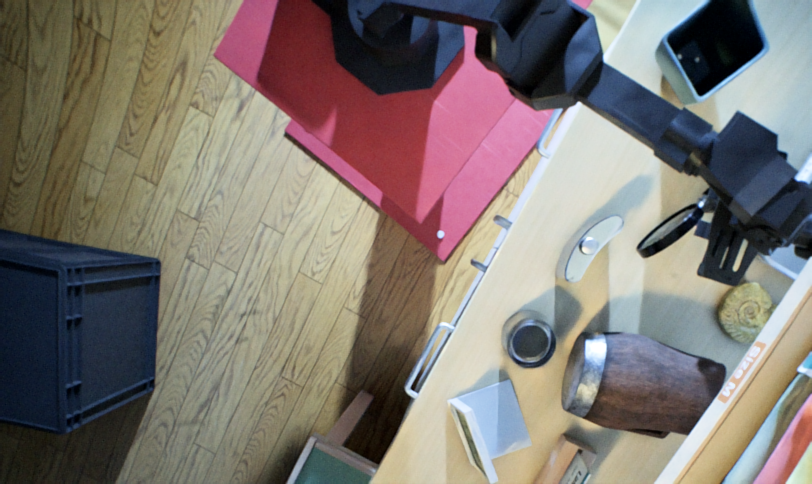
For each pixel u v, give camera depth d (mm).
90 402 1387
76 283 1229
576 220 764
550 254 778
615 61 705
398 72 863
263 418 1702
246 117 1465
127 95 1462
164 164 1508
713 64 690
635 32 694
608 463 860
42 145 1511
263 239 1553
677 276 777
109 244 1577
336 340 1622
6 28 1447
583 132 732
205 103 1459
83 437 1754
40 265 1180
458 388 839
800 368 372
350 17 779
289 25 858
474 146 896
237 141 1483
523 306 800
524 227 770
